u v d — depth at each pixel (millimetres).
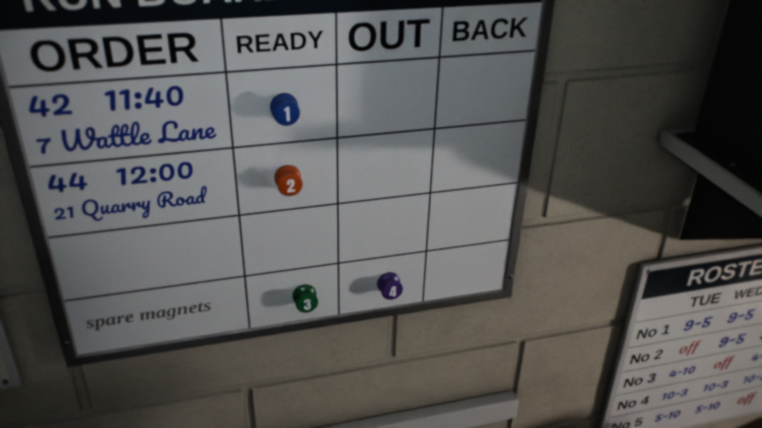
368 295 920
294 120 747
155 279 824
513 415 1107
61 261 780
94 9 660
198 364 921
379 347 991
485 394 1100
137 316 843
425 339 1007
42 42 663
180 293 842
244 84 735
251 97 744
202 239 814
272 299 883
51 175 729
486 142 850
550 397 1146
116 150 734
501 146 859
